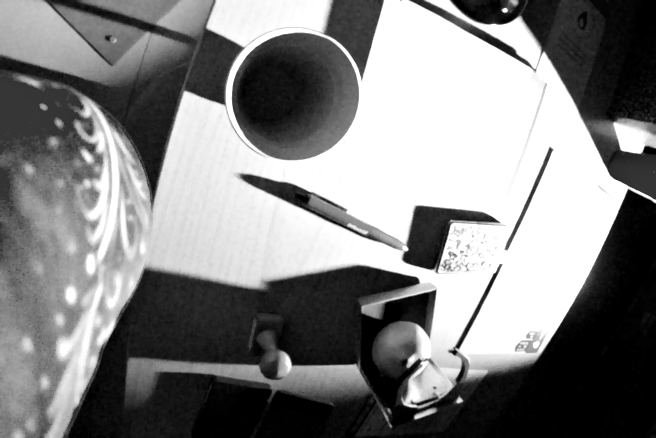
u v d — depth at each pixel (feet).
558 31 1.153
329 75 0.752
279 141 0.780
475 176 1.259
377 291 1.355
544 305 1.748
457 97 1.115
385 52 0.991
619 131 1.471
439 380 1.355
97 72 2.690
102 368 3.792
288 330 1.303
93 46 2.562
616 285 6.684
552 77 1.225
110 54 2.637
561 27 1.150
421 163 1.172
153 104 1.720
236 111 0.681
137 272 0.193
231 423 1.368
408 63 1.024
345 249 1.242
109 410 4.045
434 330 1.541
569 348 6.683
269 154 0.696
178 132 0.939
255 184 1.064
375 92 1.033
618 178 1.490
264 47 0.656
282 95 0.982
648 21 1.191
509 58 1.111
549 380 7.216
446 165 1.204
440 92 1.091
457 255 1.363
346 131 0.717
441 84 1.081
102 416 4.049
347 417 1.607
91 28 2.493
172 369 1.223
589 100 1.333
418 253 1.344
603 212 1.636
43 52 2.452
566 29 1.159
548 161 1.380
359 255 1.268
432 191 1.258
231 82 0.628
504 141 1.239
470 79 1.102
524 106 1.207
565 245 1.617
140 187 0.189
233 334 1.241
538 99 1.216
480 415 2.013
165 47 2.802
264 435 1.425
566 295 1.792
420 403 1.226
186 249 1.074
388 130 1.093
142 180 0.203
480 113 1.164
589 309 6.596
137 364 1.172
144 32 2.659
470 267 1.411
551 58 1.191
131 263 0.173
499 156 1.258
